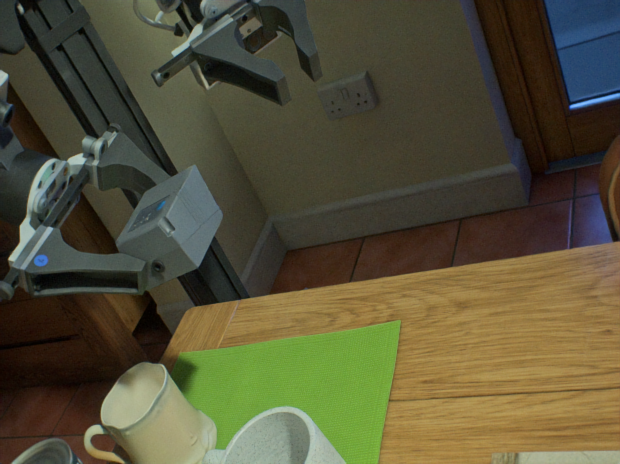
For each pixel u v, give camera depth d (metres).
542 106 1.953
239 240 2.188
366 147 2.060
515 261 0.699
